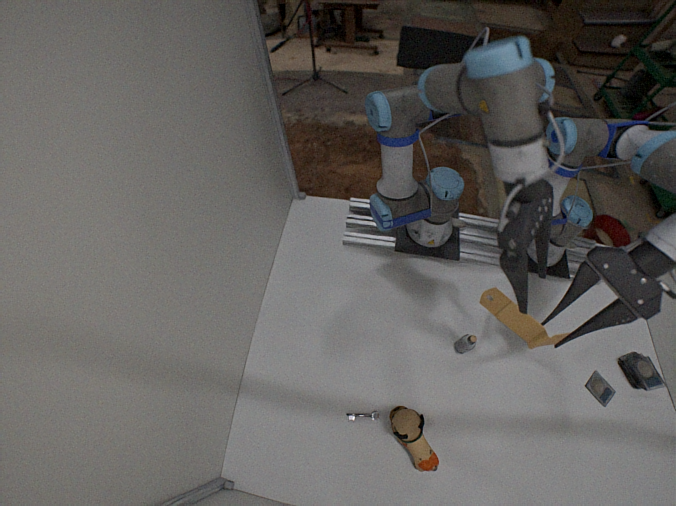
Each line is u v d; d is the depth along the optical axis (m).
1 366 0.185
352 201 0.916
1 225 0.175
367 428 0.672
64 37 0.193
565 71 2.817
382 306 0.800
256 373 0.739
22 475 0.207
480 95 0.248
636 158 0.333
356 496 0.602
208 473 0.565
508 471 0.597
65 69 0.197
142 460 0.354
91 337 0.269
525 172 0.273
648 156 0.318
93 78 0.219
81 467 0.257
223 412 0.637
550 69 0.304
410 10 3.594
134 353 0.343
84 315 0.258
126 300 0.323
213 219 0.511
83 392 0.258
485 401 0.678
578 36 2.801
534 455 0.606
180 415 0.459
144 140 0.306
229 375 0.658
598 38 2.783
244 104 0.531
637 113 2.201
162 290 0.396
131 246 0.322
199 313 0.506
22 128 0.178
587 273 0.368
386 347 0.753
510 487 0.580
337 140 2.254
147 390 0.371
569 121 0.447
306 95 2.575
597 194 1.989
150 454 0.372
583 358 0.697
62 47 0.192
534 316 0.761
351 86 2.611
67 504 0.246
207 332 0.542
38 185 0.194
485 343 0.741
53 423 0.226
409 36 3.129
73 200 0.228
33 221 0.195
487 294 0.490
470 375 0.710
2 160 0.170
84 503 0.263
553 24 3.220
